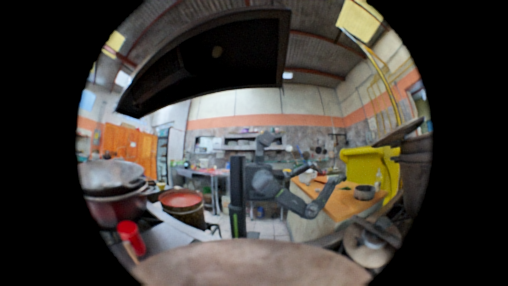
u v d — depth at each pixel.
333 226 0.315
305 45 1.170
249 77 0.994
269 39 0.504
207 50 0.705
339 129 2.095
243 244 0.233
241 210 0.582
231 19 0.264
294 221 0.995
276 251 0.194
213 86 1.040
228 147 2.079
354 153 0.907
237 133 2.237
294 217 1.027
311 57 1.437
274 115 2.361
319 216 0.489
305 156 2.064
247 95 2.575
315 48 1.168
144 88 0.697
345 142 1.931
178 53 0.539
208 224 0.841
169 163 1.966
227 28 0.442
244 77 1.002
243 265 0.137
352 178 0.987
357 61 0.964
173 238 0.212
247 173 0.584
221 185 2.298
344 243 0.150
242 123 2.432
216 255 0.163
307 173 1.008
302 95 2.392
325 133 2.142
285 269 0.114
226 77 1.035
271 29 0.408
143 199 0.248
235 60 0.829
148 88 0.712
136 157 1.982
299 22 0.710
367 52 0.328
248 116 2.436
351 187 0.565
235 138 2.248
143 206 0.232
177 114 2.780
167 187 0.796
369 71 0.775
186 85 1.123
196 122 2.619
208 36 0.519
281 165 2.176
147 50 0.634
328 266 0.078
